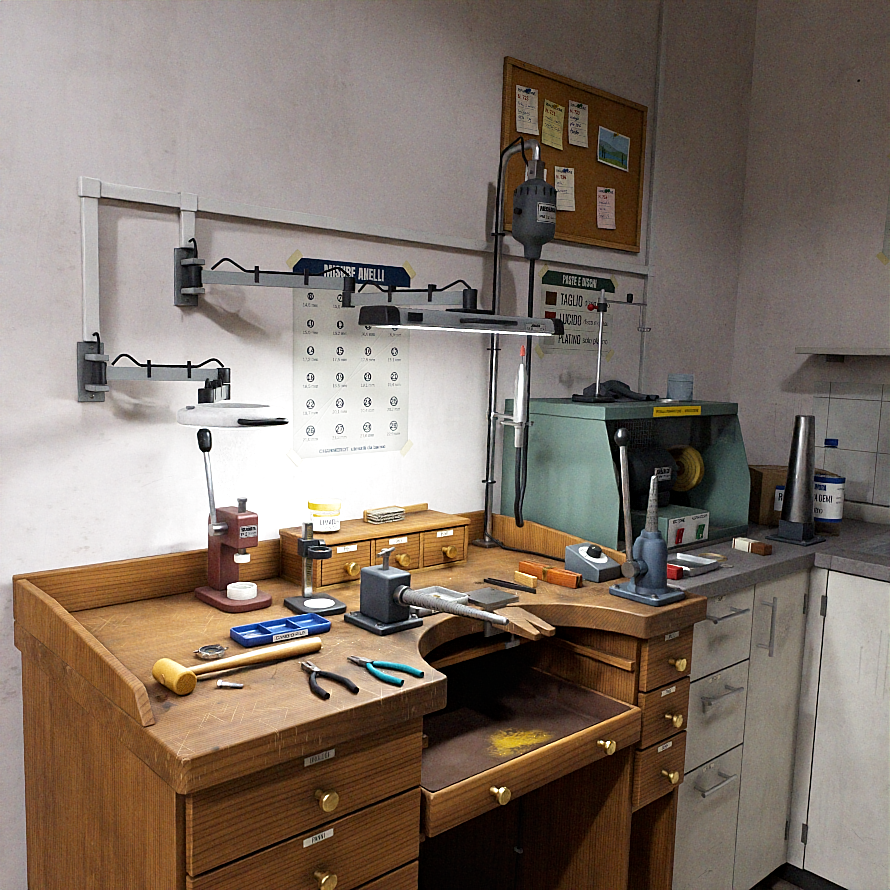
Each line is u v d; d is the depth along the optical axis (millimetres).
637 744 1595
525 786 1364
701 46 2519
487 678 1825
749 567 1906
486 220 2020
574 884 1714
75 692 1188
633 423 2351
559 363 2248
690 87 2504
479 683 1796
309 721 1053
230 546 1537
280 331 1685
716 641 1834
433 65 1866
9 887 1452
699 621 1643
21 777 1445
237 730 1018
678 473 2250
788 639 2063
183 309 1547
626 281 2401
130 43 1436
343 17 1704
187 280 1539
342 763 1117
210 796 992
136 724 1033
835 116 2536
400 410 1907
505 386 2123
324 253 1733
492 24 1967
